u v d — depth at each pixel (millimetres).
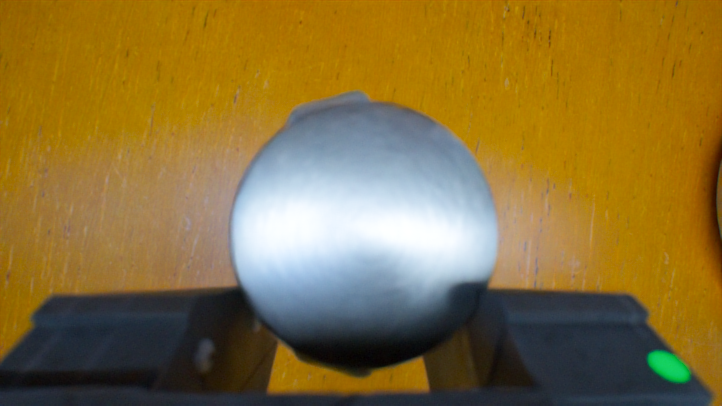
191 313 63
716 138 327
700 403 53
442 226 77
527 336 61
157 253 280
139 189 280
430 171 78
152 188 281
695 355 318
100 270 275
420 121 78
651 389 53
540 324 64
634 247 316
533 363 57
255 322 103
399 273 76
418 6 306
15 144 273
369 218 76
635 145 319
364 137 77
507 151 308
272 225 74
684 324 318
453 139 78
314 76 296
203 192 284
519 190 308
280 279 74
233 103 289
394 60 302
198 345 66
